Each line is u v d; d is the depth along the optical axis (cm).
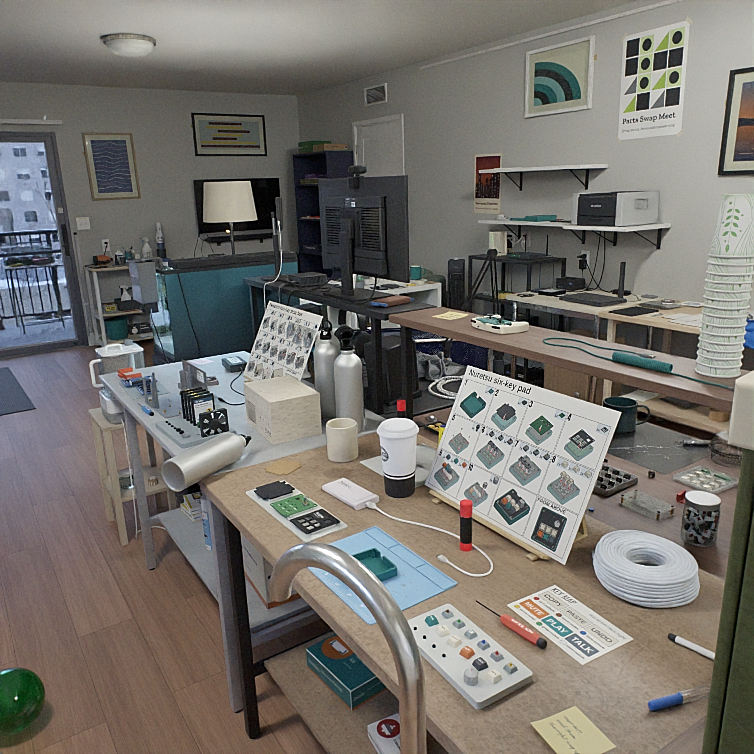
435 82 534.2
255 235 724.9
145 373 261.5
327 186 234.3
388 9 380.1
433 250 575.7
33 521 309.9
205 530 232.1
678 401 364.3
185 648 220.6
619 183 409.8
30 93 590.0
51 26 393.9
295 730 185.8
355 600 113.8
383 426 147.6
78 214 633.0
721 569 123.2
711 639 101.8
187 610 240.5
